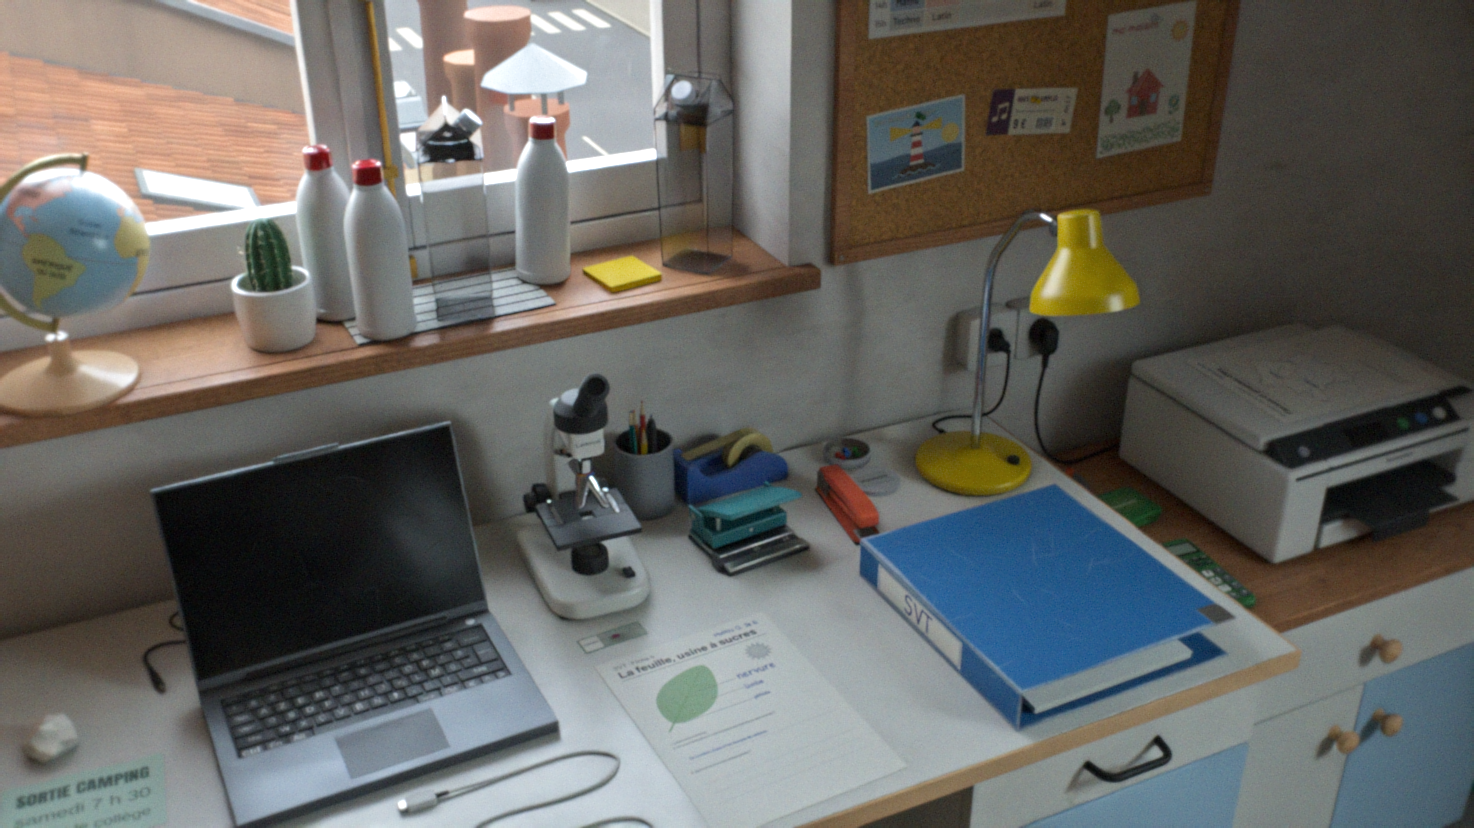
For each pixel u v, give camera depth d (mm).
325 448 1553
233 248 1743
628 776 1423
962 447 1940
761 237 1952
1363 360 2120
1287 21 2092
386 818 1374
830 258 1912
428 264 1858
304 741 1446
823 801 1391
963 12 1831
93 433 1590
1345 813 2128
